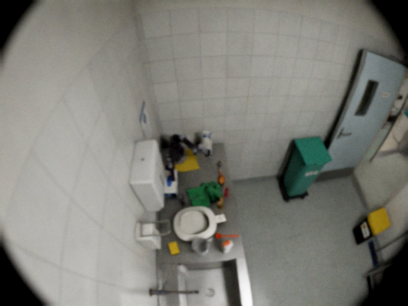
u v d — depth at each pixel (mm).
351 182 2638
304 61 1506
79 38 502
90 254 486
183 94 1698
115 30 823
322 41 1348
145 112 1468
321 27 1250
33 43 285
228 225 1504
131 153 1077
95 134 659
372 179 2614
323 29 1261
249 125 2025
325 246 2042
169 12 1168
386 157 2896
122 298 592
